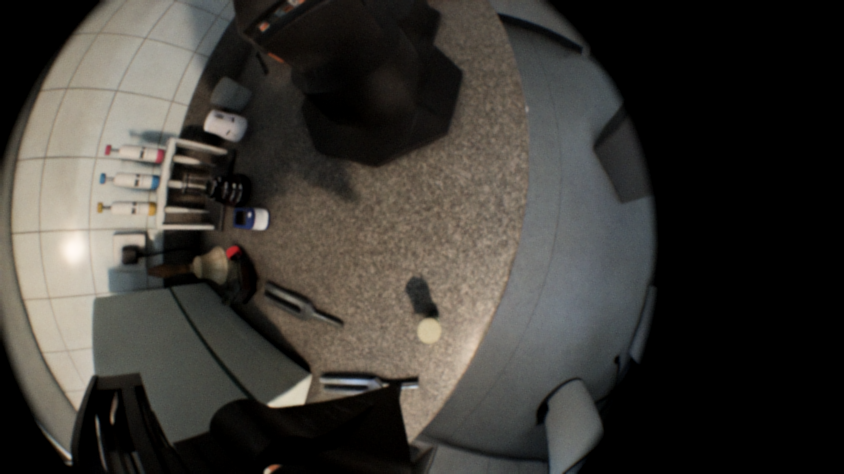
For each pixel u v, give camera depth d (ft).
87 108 0.461
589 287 1.363
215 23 0.857
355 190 0.742
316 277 0.860
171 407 0.447
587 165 1.213
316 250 0.855
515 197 0.429
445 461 2.101
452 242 0.558
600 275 1.179
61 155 0.423
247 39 0.343
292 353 0.970
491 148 0.455
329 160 0.800
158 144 1.074
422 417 0.589
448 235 0.565
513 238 0.442
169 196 1.245
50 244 0.490
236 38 1.058
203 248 1.526
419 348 0.619
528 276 2.225
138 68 0.637
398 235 0.659
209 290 1.352
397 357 0.664
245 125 1.046
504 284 0.462
